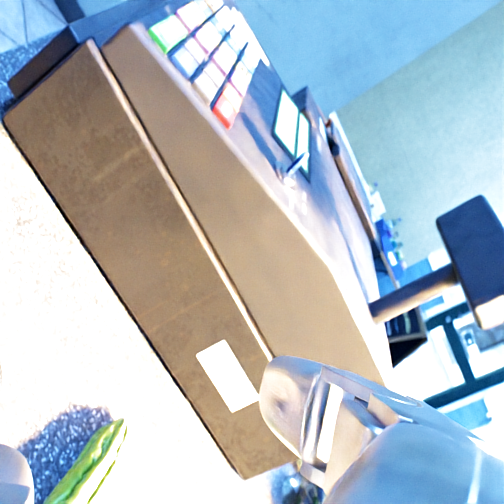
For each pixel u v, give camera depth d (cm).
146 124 40.0
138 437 43.2
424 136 402.4
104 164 41.4
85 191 42.6
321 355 47.6
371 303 52.9
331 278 43.9
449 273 49.4
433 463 6.3
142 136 40.0
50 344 37.9
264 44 220.9
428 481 5.8
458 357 490.0
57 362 37.9
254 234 43.0
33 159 41.9
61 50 39.2
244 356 48.1
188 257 44.2
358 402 12.4
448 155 406.5
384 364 49.2
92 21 42.0
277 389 15.0
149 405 46.1
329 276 43.9
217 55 47.9
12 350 34.6
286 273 44.2
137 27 37.4
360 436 10.3
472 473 6.3
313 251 43.0
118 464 35.1
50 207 43.3
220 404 51.0
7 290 36.0
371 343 46.9
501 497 5.8
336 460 11.5
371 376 47.9
